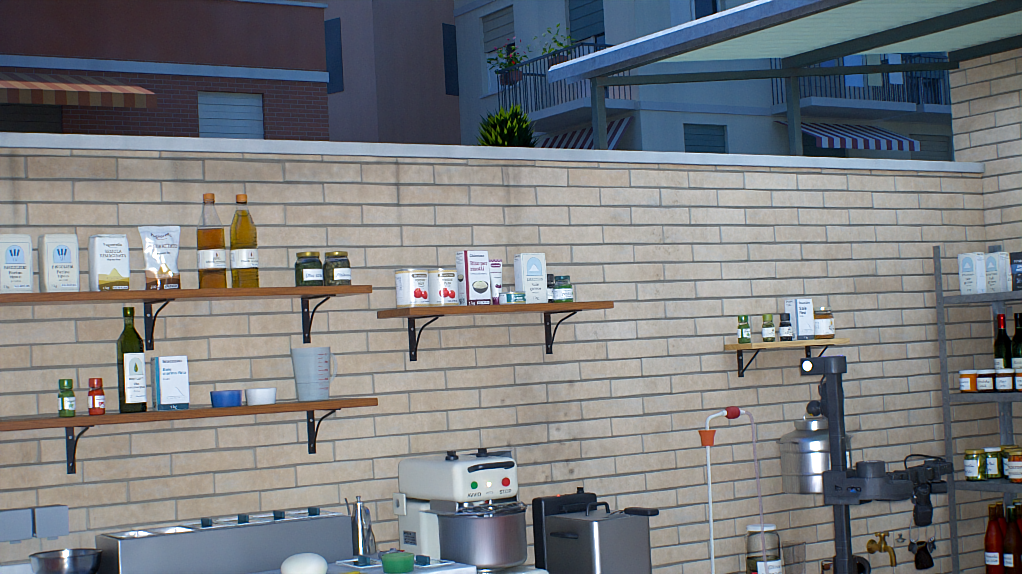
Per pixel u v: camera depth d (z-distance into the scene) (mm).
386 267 4878
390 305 4871
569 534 4730
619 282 5355
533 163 5191
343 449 4754
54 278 4181
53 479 4277
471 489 4434
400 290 4753
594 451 5249
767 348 5689
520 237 5146
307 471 4686
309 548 4428
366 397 4807
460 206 5031
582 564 4722
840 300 5897
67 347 4323
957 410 6201
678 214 5506
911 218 6130
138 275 4444
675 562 5408
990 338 6335
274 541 4372
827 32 5429
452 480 4428
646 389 5382
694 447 5484
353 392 4785
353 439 4779
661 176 5476
